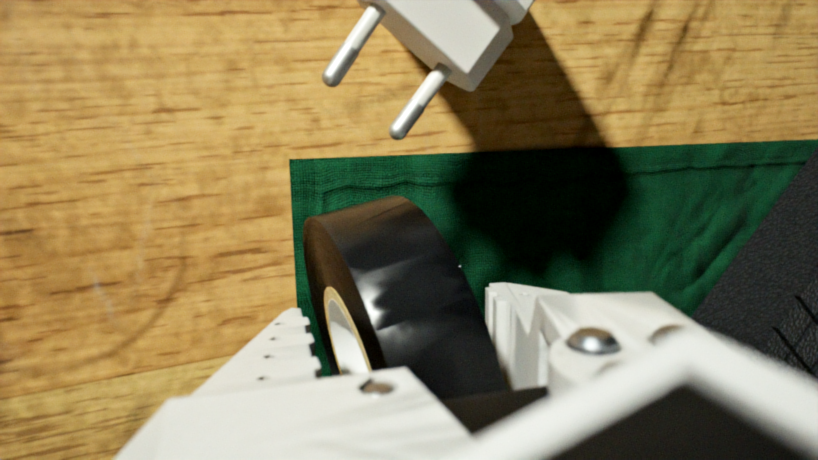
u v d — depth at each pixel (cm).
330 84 12.4
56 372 14.7
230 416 6.3
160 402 15.7
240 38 15.2
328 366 17.1
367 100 16.6
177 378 15.7
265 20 15.4
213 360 16.0
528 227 18.9
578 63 18.9
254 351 10.2
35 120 13.8
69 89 14.0
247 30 15.2
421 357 10.4
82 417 15.0
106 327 15.0
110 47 14.2
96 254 14.7
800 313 19.4
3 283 14.0
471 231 18.2
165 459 5.5
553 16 18.3
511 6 12.6
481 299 18.6
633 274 20.6
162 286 15.3
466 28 12.7
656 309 8.3
